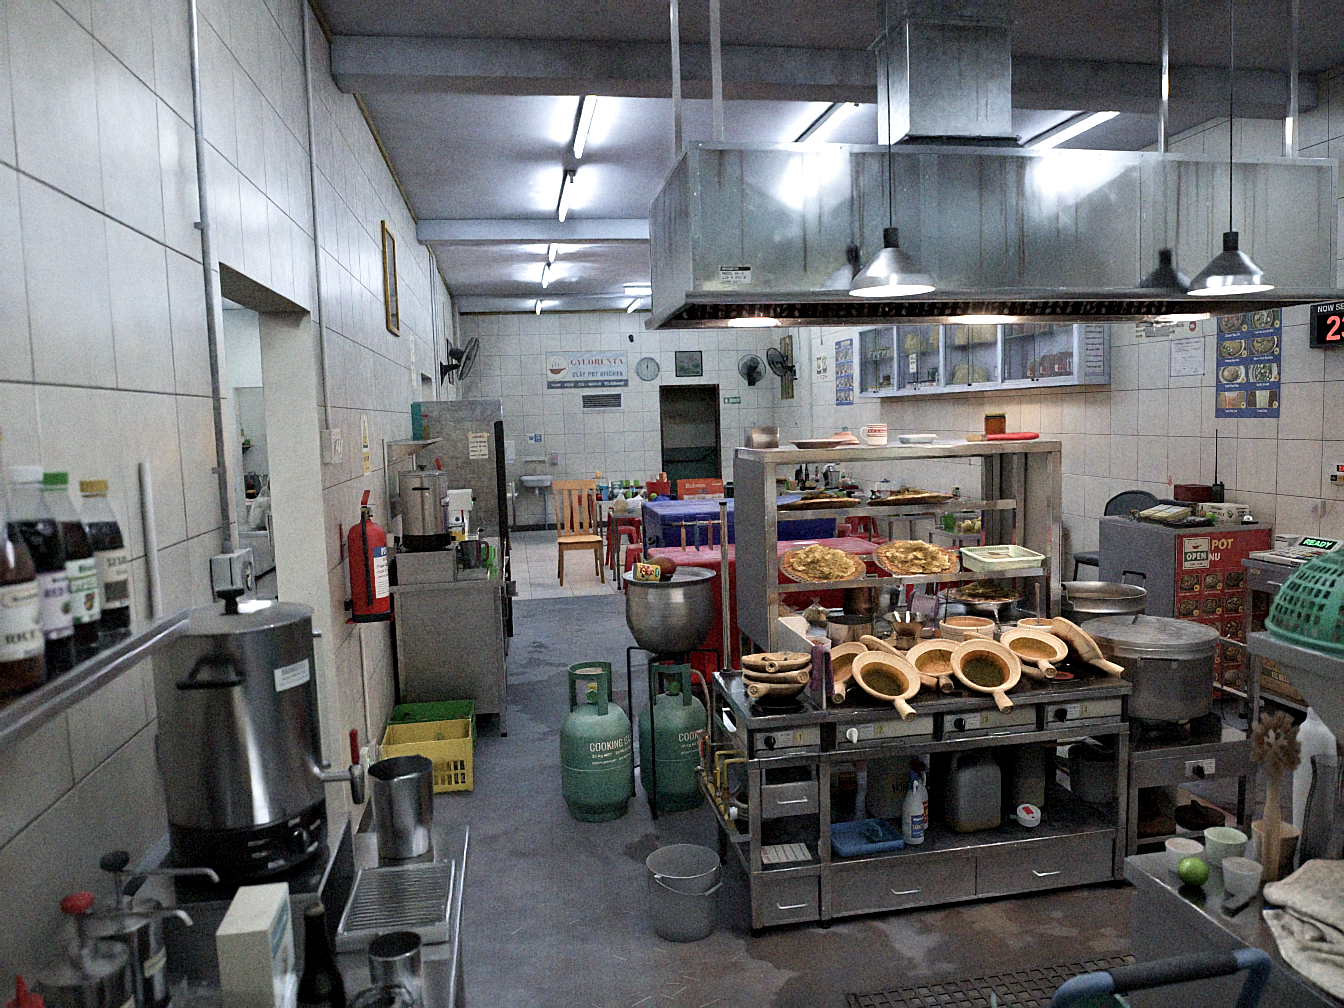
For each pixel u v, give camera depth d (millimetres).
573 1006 2756
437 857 1837
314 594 3471
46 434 1396
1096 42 4311
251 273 2599
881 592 4229
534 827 4001
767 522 3670
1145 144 6060
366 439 4546
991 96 3281
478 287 11693
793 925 3163
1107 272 2876
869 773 3476
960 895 3226
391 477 5435
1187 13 3990
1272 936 1470
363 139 4884
